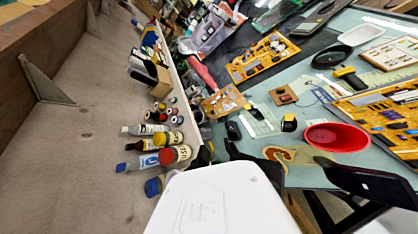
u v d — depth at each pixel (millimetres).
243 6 591
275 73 431
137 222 264
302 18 390
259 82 468
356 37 297
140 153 366
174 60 975
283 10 435
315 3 384
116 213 248
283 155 350
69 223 199
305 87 361
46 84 230
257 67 458
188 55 929
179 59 946
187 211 61
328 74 329
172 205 69
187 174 94
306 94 356
